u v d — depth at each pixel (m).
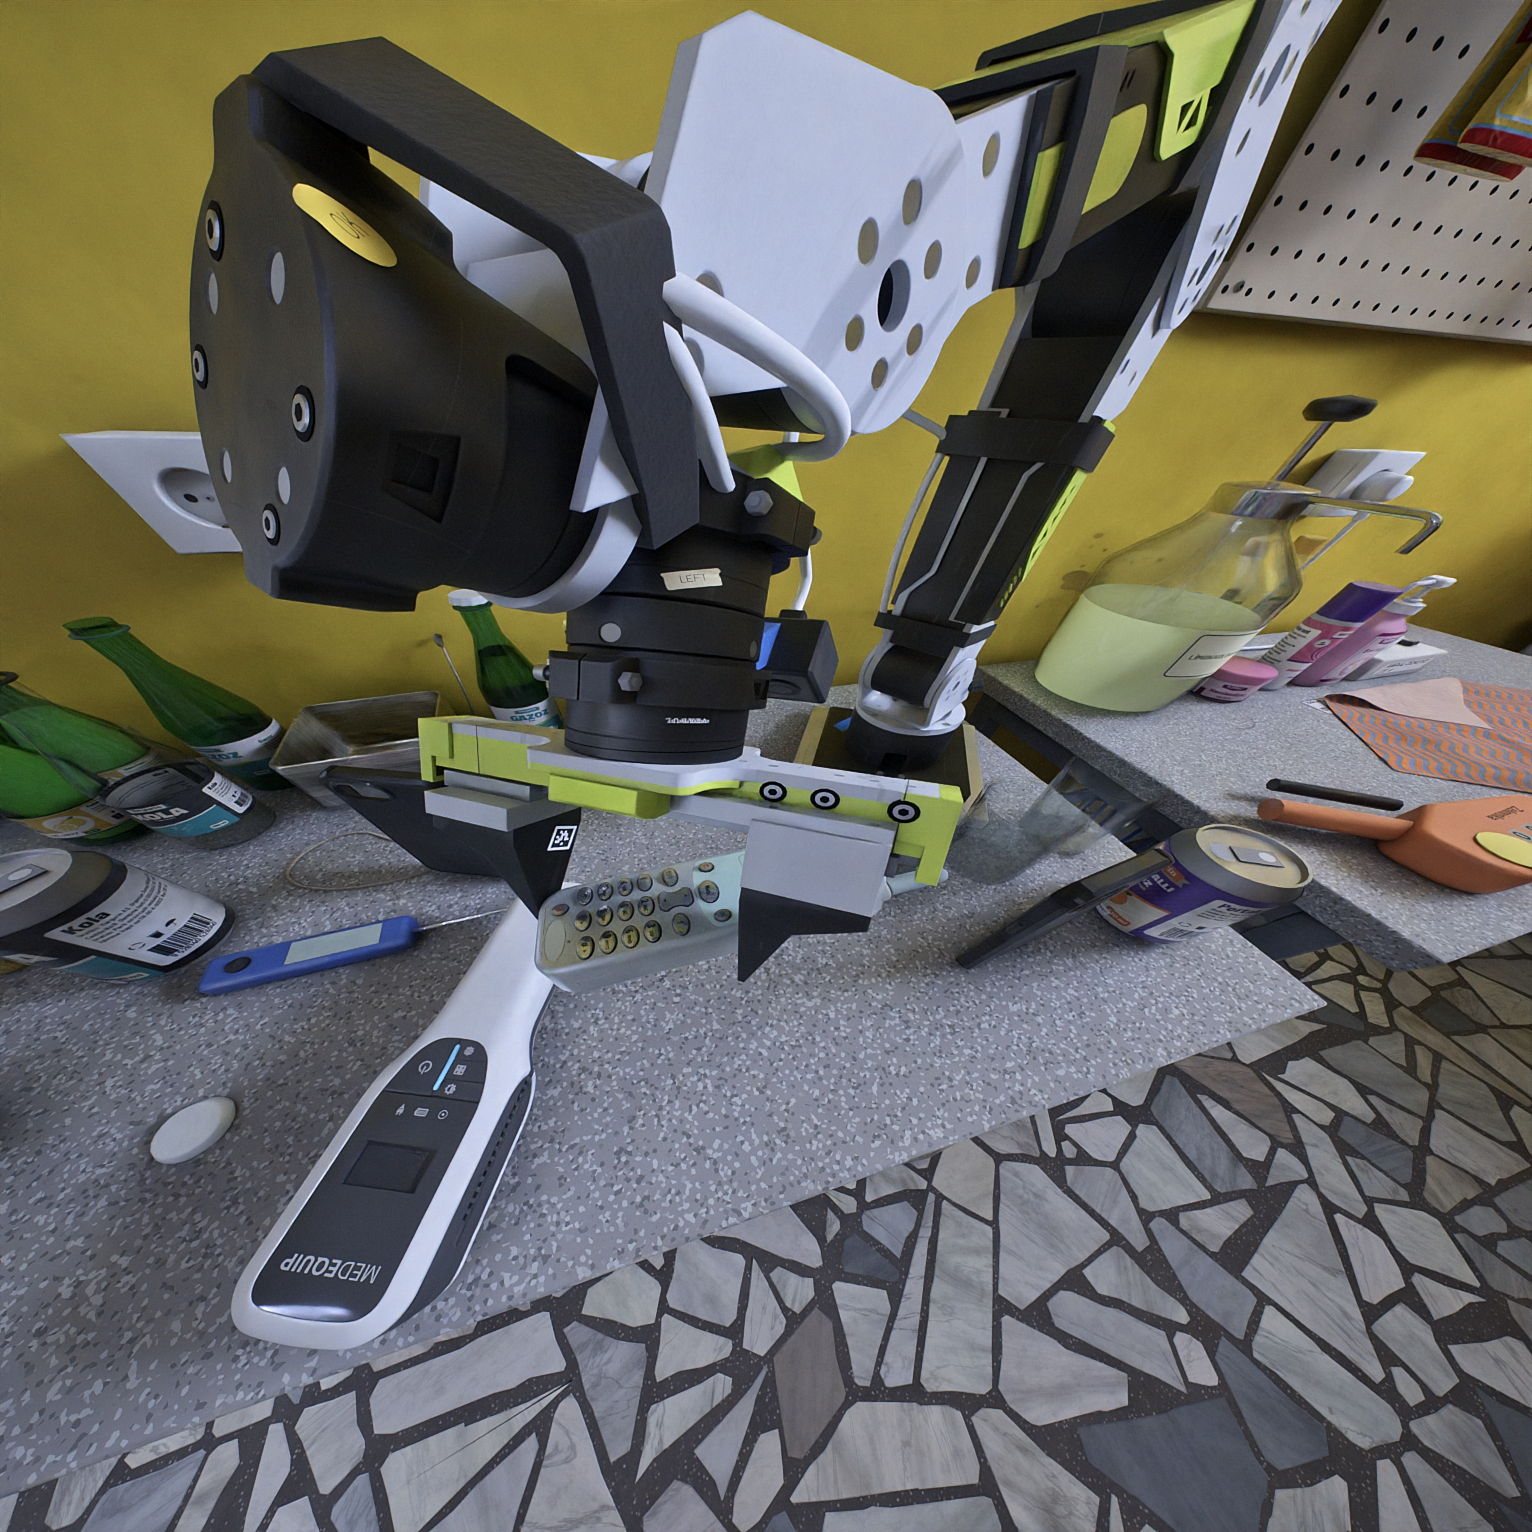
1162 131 0.124
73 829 0.356
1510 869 0.349
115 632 0.317
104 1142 0.235
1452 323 0.439
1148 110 0.117
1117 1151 0.824
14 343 0.259
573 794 0.133
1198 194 0.166
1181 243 0.187
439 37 0.221
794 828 0.126
